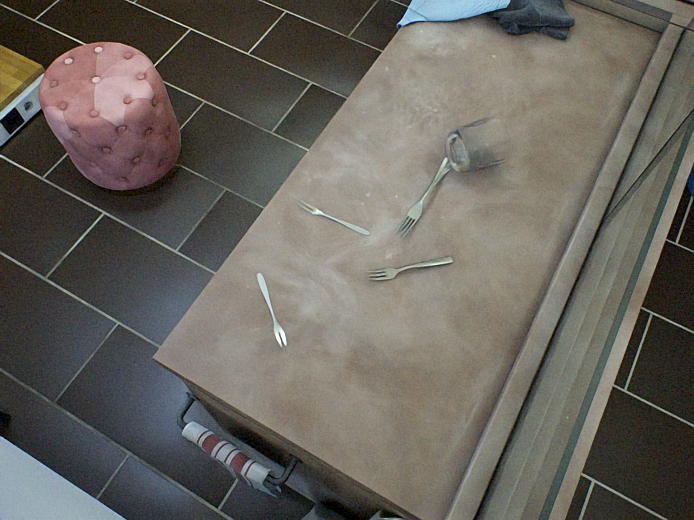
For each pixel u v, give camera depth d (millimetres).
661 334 1895
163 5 2561
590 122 1131
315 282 963
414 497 814
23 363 1813
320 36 2491
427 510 807
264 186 2133
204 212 2077
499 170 1075
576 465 838
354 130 1112
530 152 1095
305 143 2227
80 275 1955
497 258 990
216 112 2289
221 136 2235
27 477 778
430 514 804
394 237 1005
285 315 936
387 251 993
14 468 785
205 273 1966
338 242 999
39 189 2109
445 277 972
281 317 934
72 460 1684
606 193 1019
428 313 942
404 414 867
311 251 990
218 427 1734
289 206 1031
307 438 848
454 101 1150
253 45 2460
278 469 1359
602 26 1254
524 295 959
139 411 1752
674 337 1891
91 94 1794
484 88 1167
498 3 1212
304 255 986
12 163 2161
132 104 1789
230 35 2484
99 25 2497
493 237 1009
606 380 896
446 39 1228
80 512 765
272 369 894
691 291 1968
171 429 1729
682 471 1701
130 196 2102
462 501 785
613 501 1660
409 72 1183
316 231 1008
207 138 2229
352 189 1050
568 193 1054
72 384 1786
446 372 897
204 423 1739
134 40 2461
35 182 2123
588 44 1229
